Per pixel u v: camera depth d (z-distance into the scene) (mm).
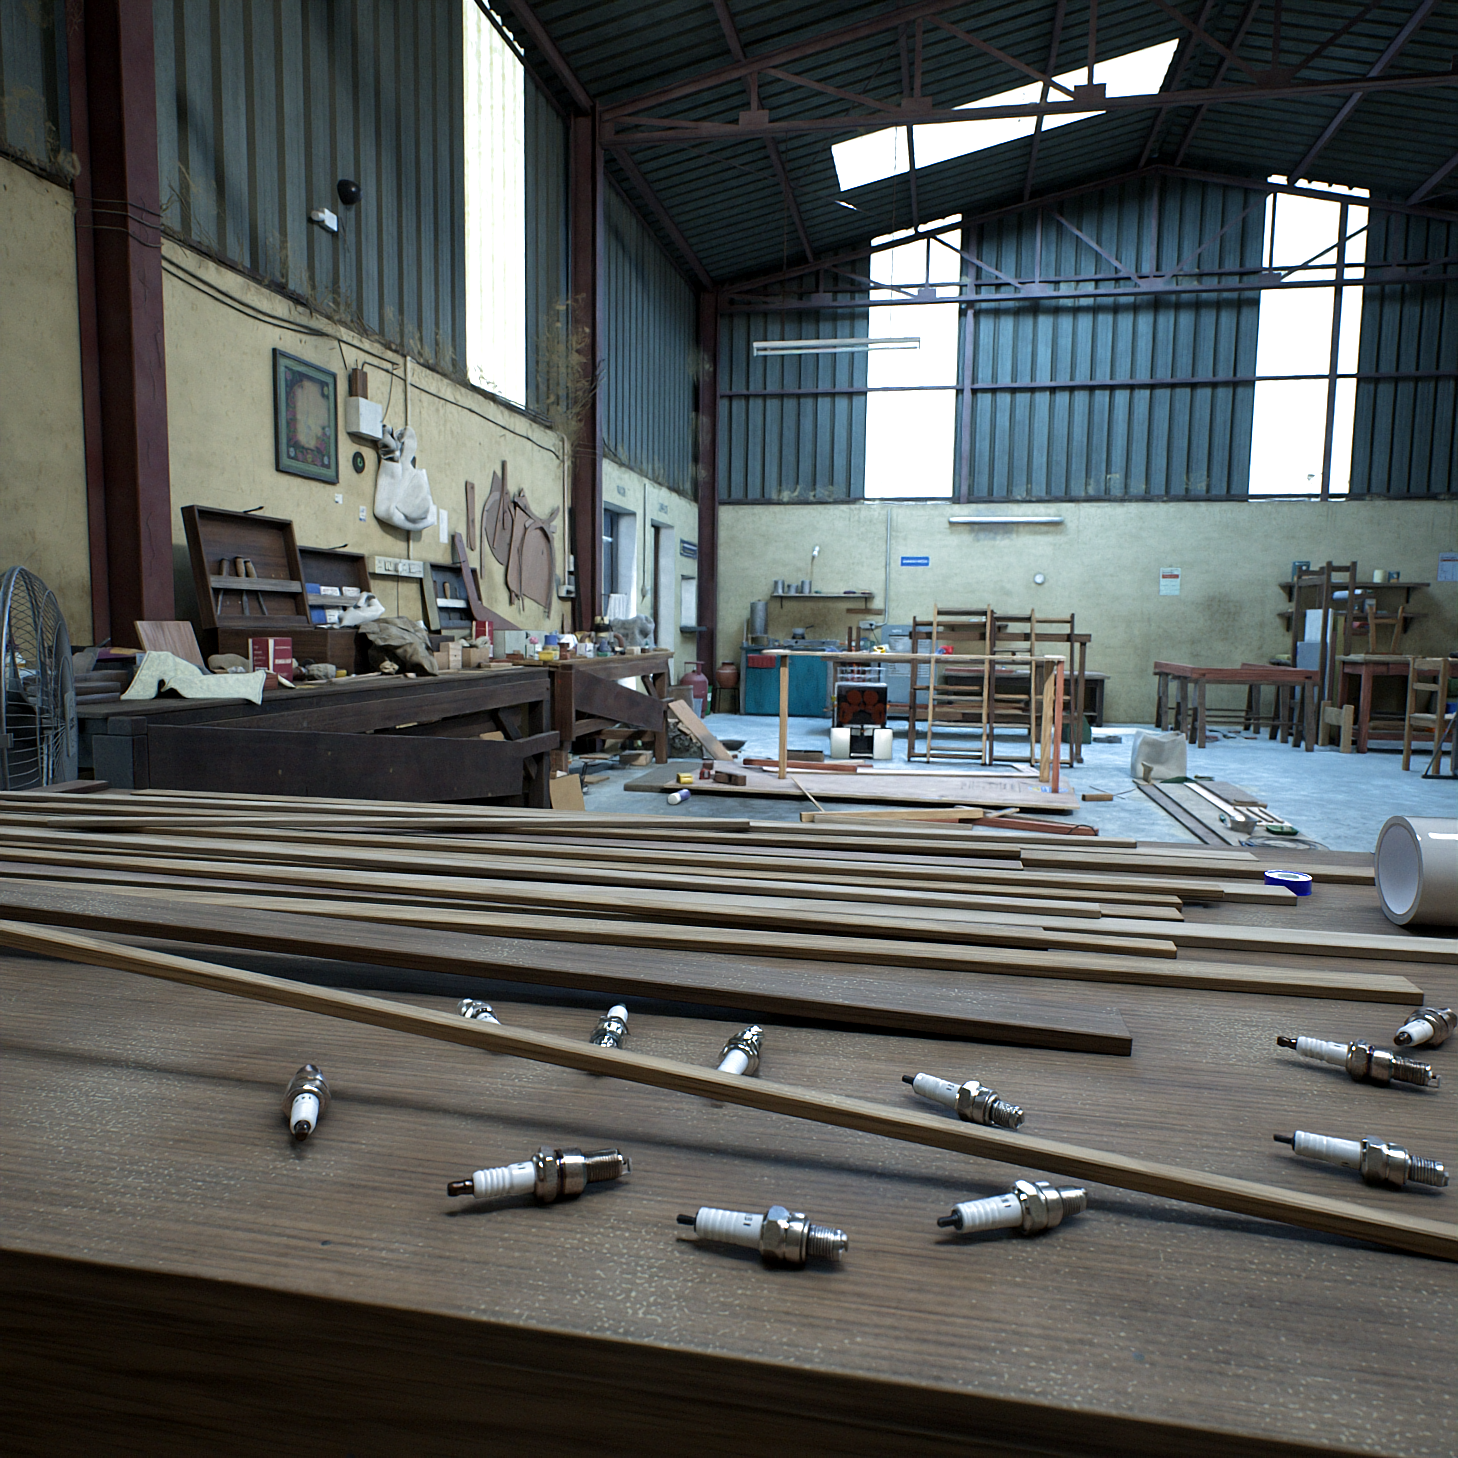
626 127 8601
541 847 1089
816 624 12505
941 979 753
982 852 1118
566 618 8231
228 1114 533
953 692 12269
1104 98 7334
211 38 4339
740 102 8580
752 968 706
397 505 5507
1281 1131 531
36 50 3491
